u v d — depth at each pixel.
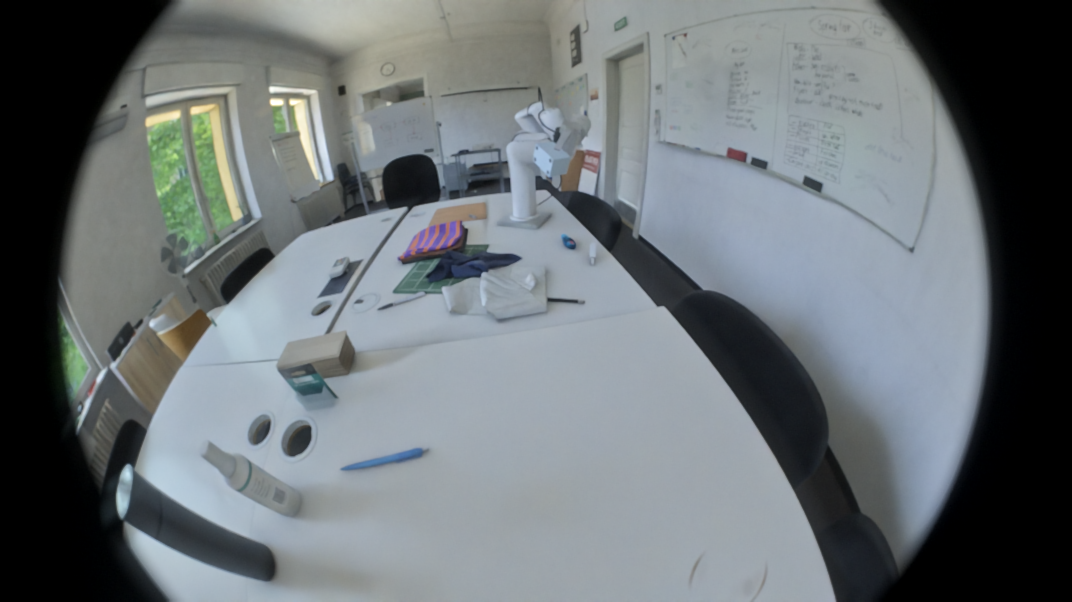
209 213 1.498
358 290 0.710
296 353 0.386
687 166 1.634
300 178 2.514
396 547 0.199
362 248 0.964
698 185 1.576
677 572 0.157
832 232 0.641
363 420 0.345
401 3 1.902
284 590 0.094
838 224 0.596
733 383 0.391
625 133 2.625
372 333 0.552
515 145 0.866
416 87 7.576
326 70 3.026
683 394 0.358
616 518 0.230
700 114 1.286
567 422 0.345
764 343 0.341
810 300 0.832
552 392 0.388
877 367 0.406
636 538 0.205
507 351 0.462
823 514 0.389
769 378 0.319
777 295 1.062
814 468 0.178
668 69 1.376
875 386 0.401
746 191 1.154
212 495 0.158
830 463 0.556
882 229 0.346
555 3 2.479
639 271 2.098
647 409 0.347
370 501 0.244
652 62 1.527
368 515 0.227
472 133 4.750
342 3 1.342
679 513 0.217
